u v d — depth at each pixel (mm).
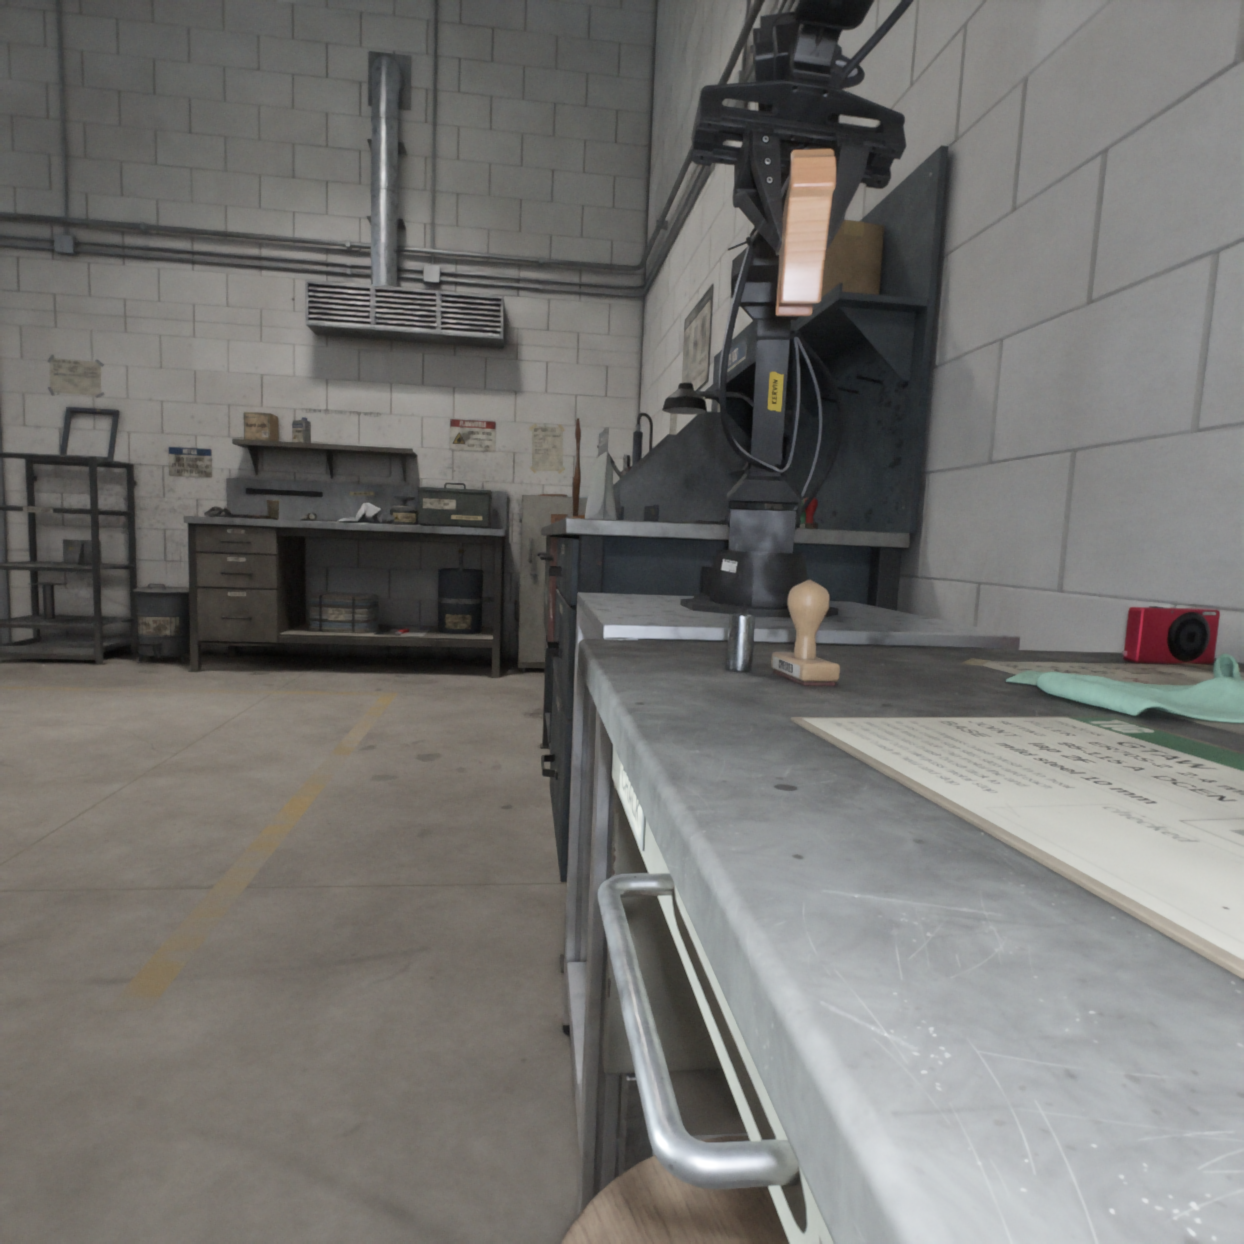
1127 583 1015
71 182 4783
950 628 947
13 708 3517
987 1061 158
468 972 1549
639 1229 473
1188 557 923
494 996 1472
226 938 1638
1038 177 1216
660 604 1130
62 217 4747
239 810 2376
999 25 1327
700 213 3616
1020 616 1230
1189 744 433
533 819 2402
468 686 4460
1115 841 278
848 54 1961
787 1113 172
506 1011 1427
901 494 1574
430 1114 1166
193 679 4336
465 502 4875
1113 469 1044
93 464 4521
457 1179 1051
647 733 418
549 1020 1405
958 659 763
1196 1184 129
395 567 5278
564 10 5005
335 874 1963
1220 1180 130
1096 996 184
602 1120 915
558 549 2071
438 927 1720
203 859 2019
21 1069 1226
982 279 1357
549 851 2162
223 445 5060
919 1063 157
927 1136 137
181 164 4843
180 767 2769
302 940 1643
